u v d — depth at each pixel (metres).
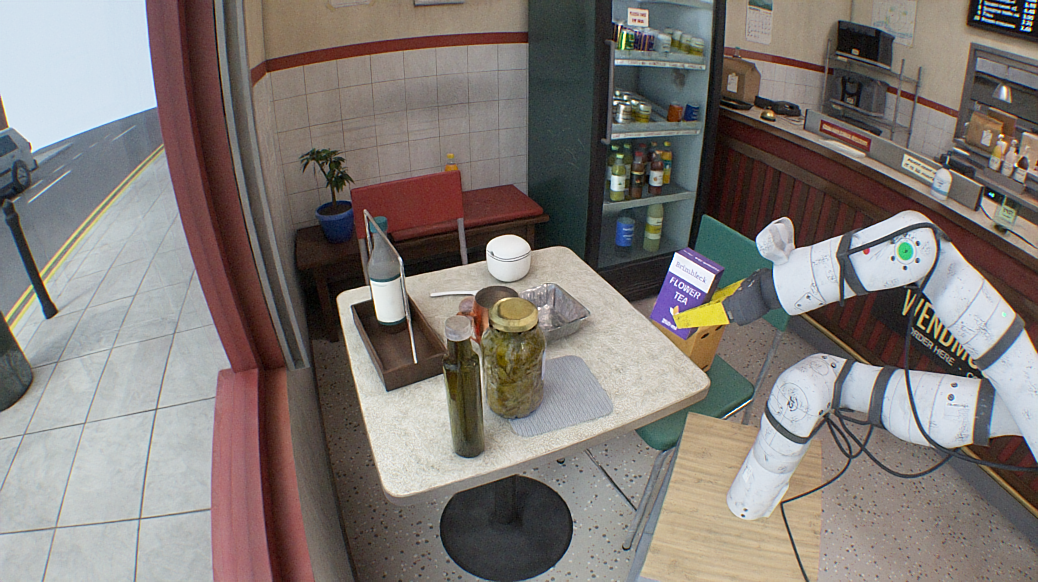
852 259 0.412
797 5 2.641
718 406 1.127
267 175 1.508
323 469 1.303
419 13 1.908
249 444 0.859
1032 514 0.871
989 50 1.847
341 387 1.883
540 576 1.205
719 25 1.770
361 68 1.939
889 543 1.088
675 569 0.655
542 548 1.268
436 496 0.669
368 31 1.863
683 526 0.727
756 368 1.941
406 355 0.909
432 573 1.209
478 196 2.335
